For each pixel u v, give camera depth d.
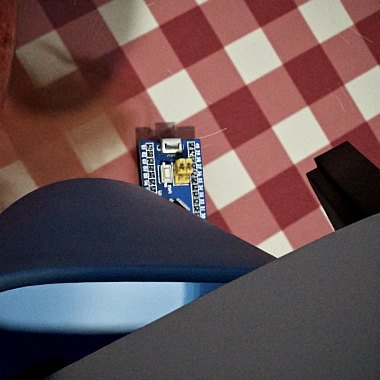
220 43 0.404
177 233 0.152
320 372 0.060
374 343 0.061
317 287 0.072
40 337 0.223
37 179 0.377
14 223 0.171
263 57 0.408
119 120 0.388
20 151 0.377
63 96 0.384
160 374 0.071
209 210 0.392
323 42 0.415
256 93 0.404
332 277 0.072
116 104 0.389
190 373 0.069
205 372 0.068
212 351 0.070
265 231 0.396
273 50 0.409
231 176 0.396
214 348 0.071
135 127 0.390
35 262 0.125
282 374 0.062
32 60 0.384
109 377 0.075
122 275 0.122
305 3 0.416
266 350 0.066
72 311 0.223
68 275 0.121
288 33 0.412
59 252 0.130
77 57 0.389
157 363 0.073
